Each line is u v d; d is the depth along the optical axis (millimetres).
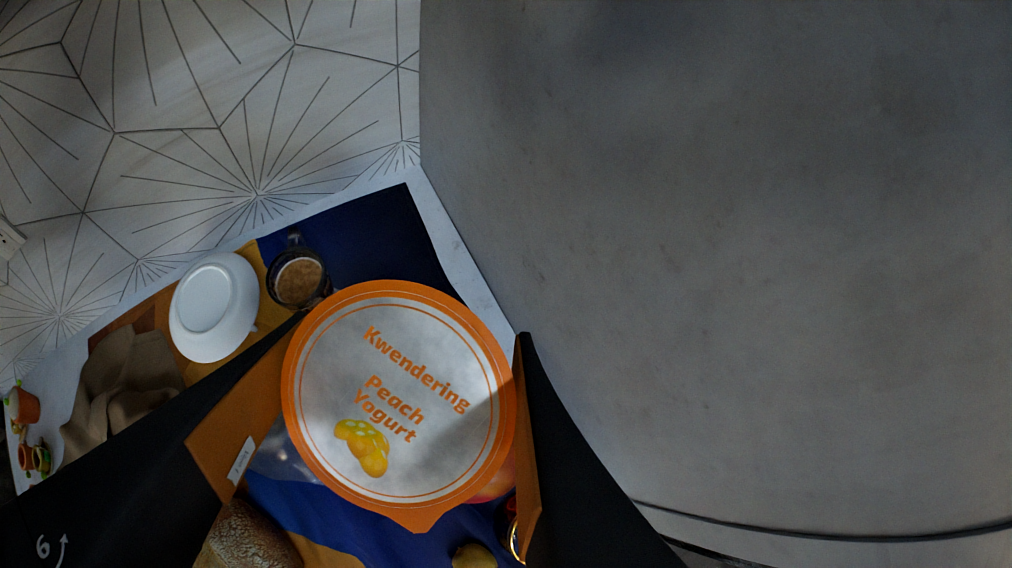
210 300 351
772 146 109
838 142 83
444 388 89
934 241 58
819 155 92
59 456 221
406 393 88
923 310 67
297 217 501
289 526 325
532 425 71
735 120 119
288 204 485
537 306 386
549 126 236
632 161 184
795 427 138
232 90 280
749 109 110
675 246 181
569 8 164
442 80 361
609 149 195
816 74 78
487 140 329
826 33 66
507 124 284
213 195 376
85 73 127
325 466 85
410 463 87
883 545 77
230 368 70
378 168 536
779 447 151
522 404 79
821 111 84
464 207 470
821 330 114
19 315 184
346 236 502
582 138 212
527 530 55
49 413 240
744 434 175
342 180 512
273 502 331
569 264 292
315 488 356
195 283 354
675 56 128
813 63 77
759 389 157
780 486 154
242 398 68
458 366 90
